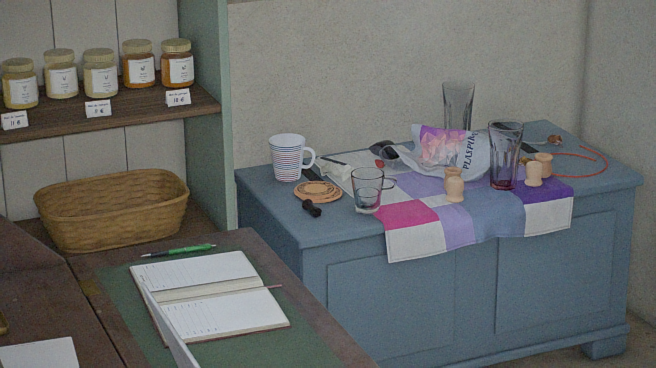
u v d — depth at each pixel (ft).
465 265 10.839
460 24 12.007
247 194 11.076
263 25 11.259
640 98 11.935
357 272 10.426
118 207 11.068
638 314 12.509
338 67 11.676
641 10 11.715
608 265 11.411
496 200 10.724
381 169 11.368
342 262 10.350
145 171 11.077
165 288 7.623
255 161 11.679
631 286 12.543
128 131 11.066
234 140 11.528
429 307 10.820
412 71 11.982
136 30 10.789
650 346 11.980
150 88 10.532
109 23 10.681
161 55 10.551
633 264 12.454
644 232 12.207
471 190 10.922
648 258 12.214
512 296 11.118
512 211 10.627
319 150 11.891
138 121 9.962
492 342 11.232
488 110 12.448
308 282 10.304
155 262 8.042
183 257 8.106
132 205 11.118
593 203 11.135
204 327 7.213
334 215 10.491
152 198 11.123
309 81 11.613
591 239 11.237
